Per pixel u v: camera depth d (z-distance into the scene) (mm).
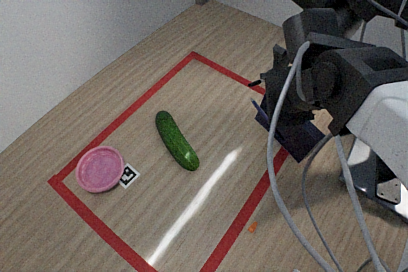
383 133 169
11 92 555
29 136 639
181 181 572
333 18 250
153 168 590
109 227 513
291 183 569
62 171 584
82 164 573
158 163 597
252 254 485
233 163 597
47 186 562
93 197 549
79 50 666
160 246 494
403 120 150
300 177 577
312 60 250
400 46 664
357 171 567
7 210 525
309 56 265
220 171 585
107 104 699
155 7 822
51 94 664
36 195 548
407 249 477
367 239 172
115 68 781
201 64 789
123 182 570
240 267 472
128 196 552
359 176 560
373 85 164
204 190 560
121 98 711
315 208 535
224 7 979
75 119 670
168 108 690
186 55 813
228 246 494
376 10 295
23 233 498
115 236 503
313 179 573
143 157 606
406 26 287
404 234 493
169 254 486
